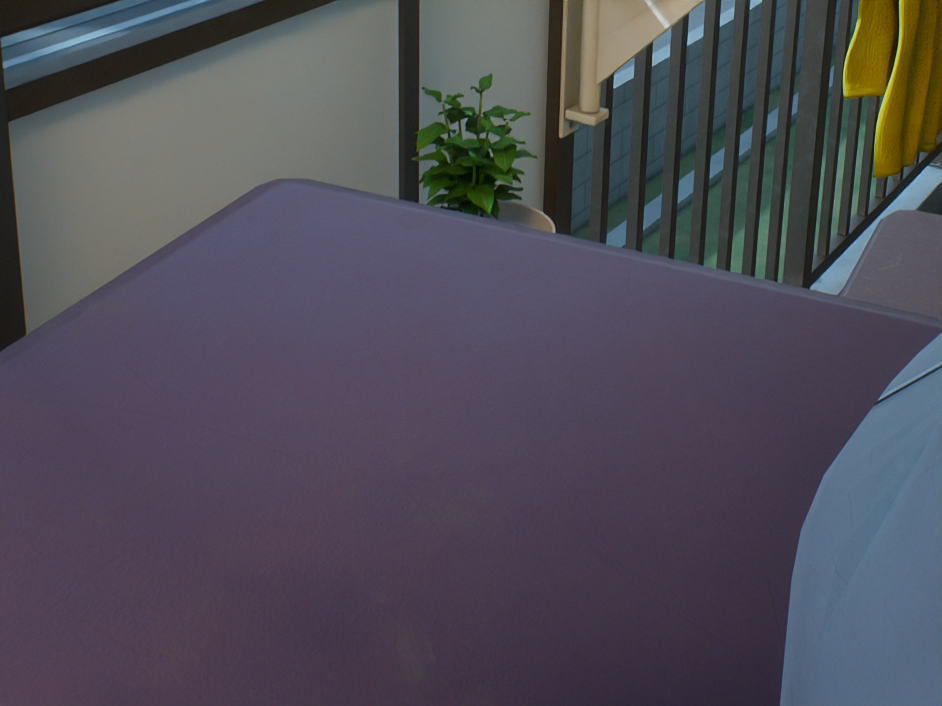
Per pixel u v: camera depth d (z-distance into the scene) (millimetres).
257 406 172
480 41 1610
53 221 1138
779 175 2495
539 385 178
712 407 175
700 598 144
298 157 1378
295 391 175
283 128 1351
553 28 1729
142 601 141
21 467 159
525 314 194
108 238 1191
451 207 1366
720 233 2337
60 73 1103
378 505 156
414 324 190
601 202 1925
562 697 132
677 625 141
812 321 195
